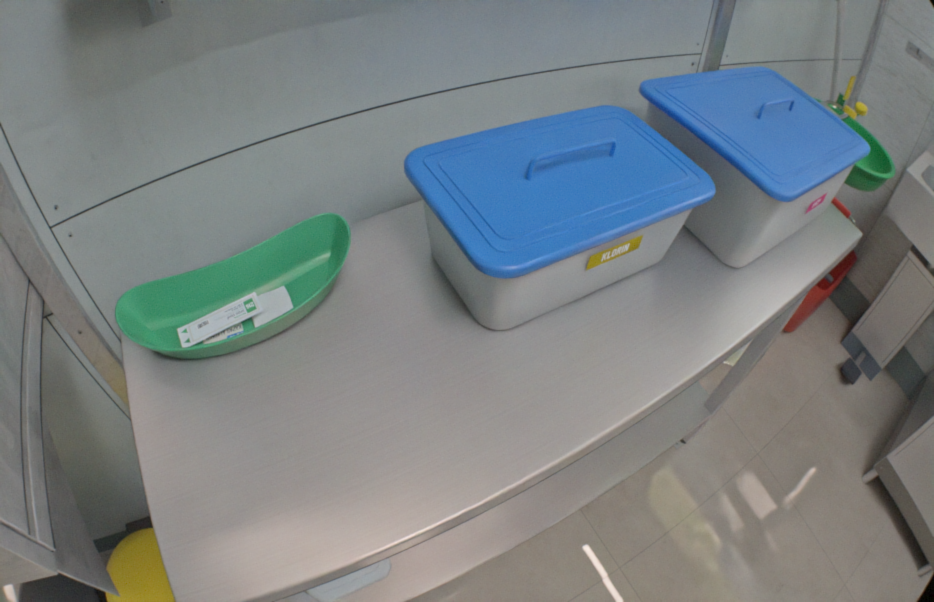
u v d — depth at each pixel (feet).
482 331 1.870
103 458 2.563
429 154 1.827
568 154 1.853
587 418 1.634
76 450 2.396
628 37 2.253
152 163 1.631
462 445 1.582
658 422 3.921
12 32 1.003
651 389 1.698
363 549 1.357
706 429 4.532
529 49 2.070
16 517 0.935
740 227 1.907
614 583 3.624
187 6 1.310
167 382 1.704
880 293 4.336
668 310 1.928
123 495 2.918
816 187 1.890
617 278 1.984
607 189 1.721
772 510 3.873
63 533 1.349
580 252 1.564
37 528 1.020
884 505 3.611
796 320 4.995
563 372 1.753
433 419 1.642
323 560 1.329
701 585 3.503
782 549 3.584
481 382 1.732
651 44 2.353
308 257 2.062
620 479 3.615
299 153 1.934
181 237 1.914
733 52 2.698
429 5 1.721
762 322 1.884
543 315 1.916
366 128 2.002
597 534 3.933
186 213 1.853
